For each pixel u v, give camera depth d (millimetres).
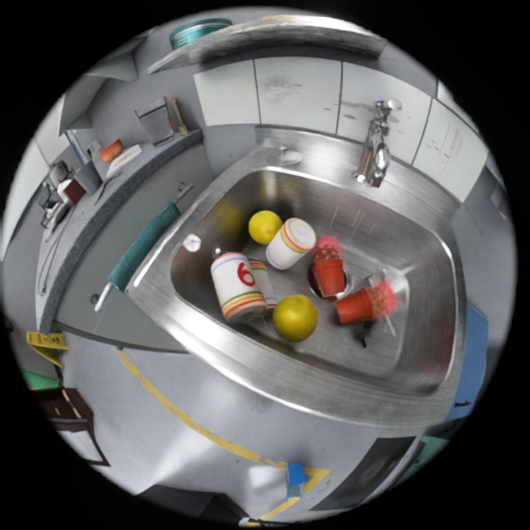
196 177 409
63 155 511
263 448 562
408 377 134
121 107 260
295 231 219
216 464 489
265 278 242
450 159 97
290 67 128
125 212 264
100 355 859
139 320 391
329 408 93
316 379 109
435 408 54
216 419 677
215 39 51
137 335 392
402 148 158
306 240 220
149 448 494
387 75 64
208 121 287
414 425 55
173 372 829
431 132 93
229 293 177
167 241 192
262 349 126
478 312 188
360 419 81
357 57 64
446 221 171
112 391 712
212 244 245
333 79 122
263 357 123
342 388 101
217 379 807
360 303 201
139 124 337
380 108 104
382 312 192
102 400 647
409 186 198
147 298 156
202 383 796
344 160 243
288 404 100
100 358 846
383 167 121
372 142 132
